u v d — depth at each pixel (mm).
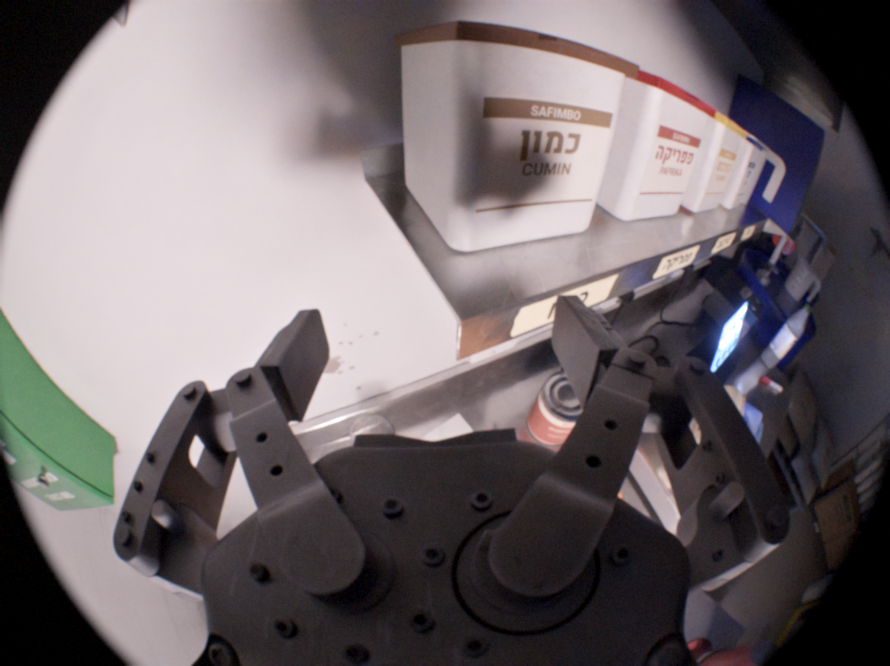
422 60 136
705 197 267
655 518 460
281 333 102
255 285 299
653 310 824
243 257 270
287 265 304
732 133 198
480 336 179
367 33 166
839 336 819
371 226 319
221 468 68
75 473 156
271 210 252
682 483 57
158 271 220
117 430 298
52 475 107
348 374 481
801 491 828
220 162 192
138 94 94
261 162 214
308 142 223
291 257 300
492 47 100
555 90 125
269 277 302
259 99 171
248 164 209
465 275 183
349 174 265
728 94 325
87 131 73
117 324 216
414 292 419
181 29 76
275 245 280
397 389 564
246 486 613
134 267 198
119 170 128
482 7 172
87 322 182
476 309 167
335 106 209
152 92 103
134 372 268
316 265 322
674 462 64
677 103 151
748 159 248
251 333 339
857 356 625
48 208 75
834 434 822
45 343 134
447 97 127
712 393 57
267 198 242
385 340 462
